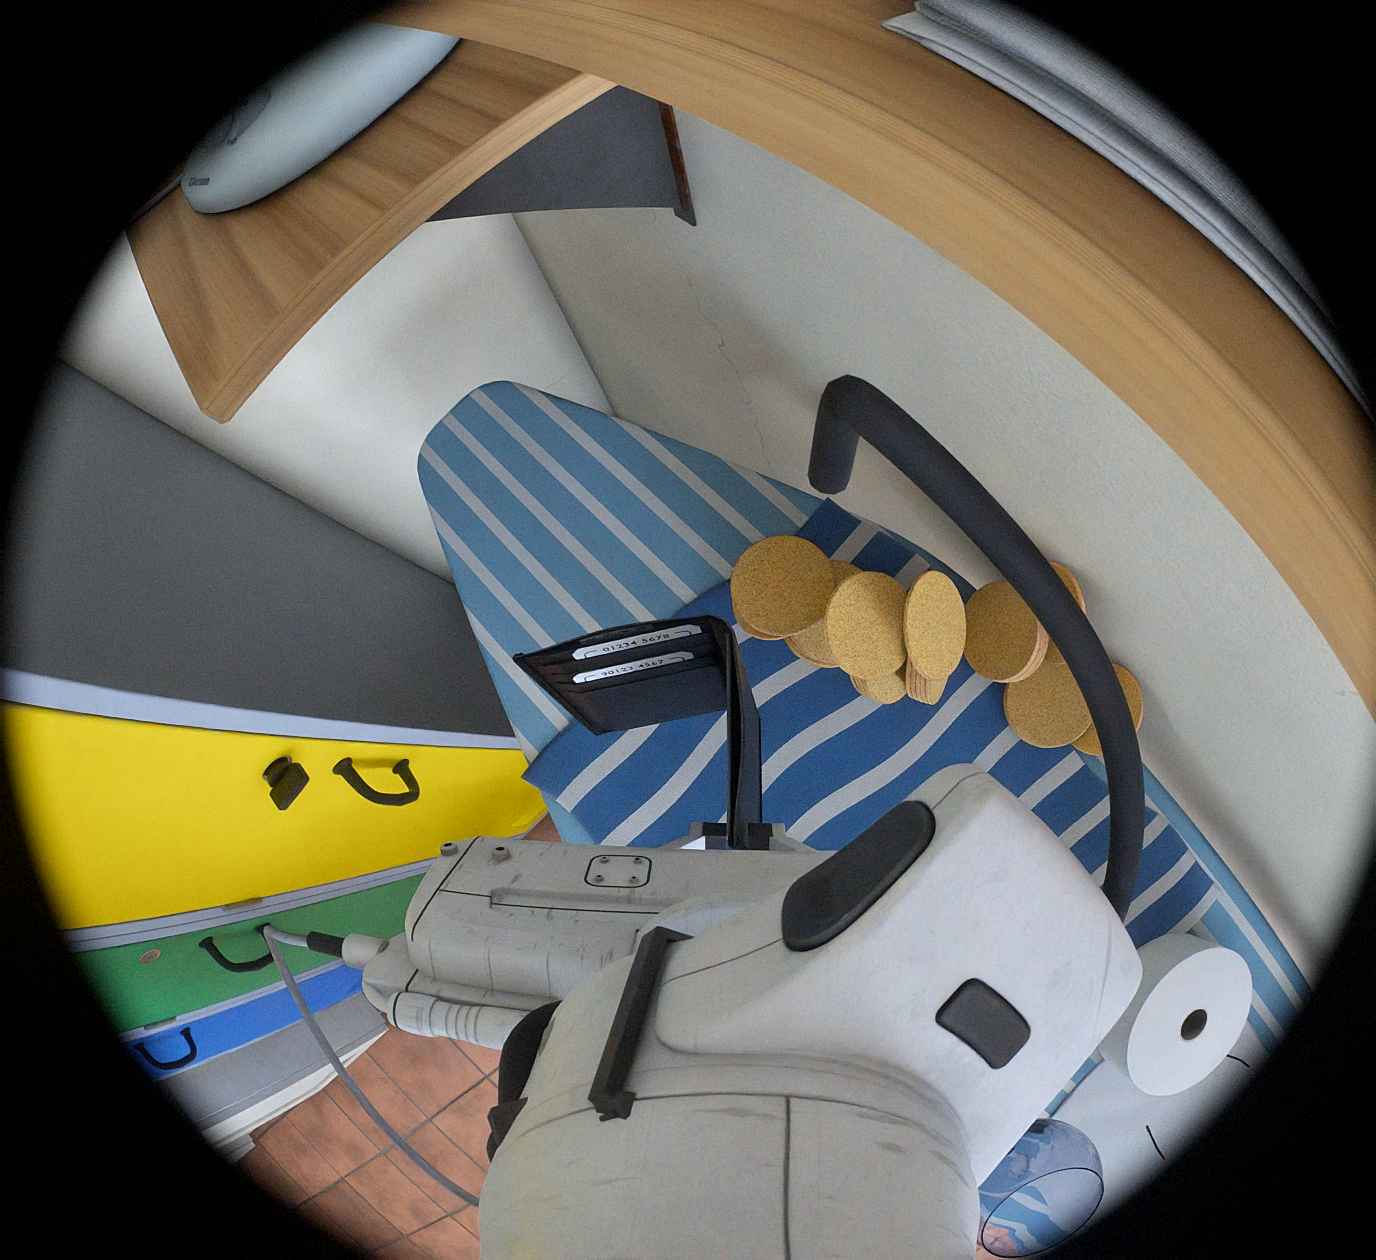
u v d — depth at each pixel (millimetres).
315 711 454
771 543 496
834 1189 67
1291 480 54
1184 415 63
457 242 704
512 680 568
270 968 720
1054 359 295
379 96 222
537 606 576
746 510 568
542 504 590
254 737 396
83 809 275
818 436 106
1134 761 107
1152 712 481
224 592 451
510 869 207
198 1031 648
